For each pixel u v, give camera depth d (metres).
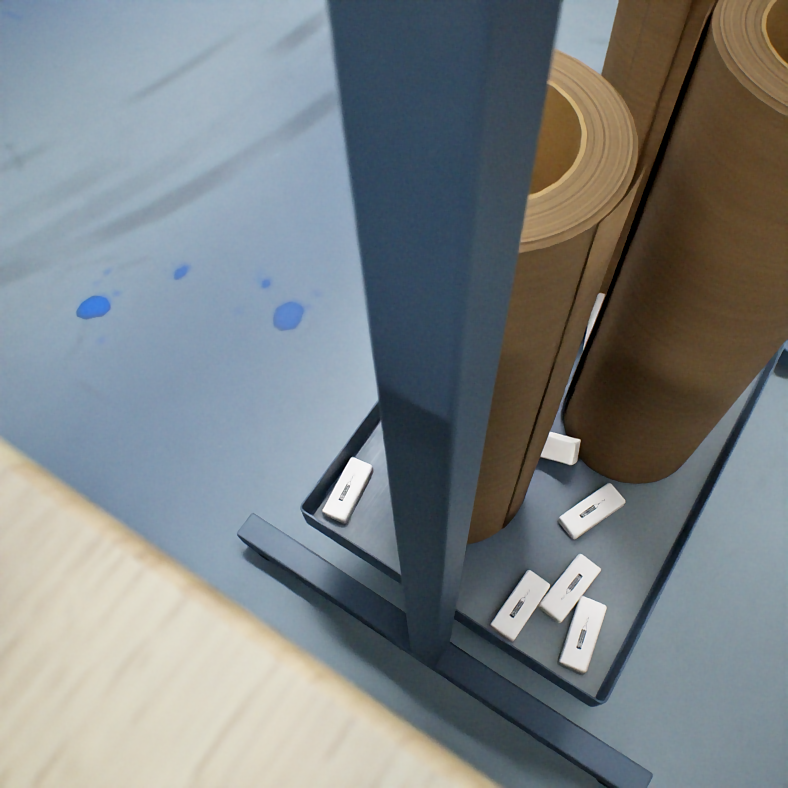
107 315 1.011
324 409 0.942
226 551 0.868
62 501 0.116
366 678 0.805
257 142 1.136
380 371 0.229
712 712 0.780
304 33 1.236
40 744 0.101
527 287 0.327
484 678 0.760
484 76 0.117
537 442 0.533
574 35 1.217
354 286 1.020
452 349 0.191
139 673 0.105
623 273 0.523
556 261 0.317
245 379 0.963
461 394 0.217
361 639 0.822
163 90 1.189
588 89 0.337
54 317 1.012
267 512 0.887
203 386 0.961
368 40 0.122
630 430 0.624
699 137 0.384
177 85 1.192
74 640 0.107
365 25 0.120
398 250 0.168
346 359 0.972
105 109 1.175
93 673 0.105
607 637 0.658
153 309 1.013
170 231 1.068
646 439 0.626
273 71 1.199
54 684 0.104
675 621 0.821
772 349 0.505
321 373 0.964
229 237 1.061
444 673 0.764
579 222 0.305
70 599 0.109
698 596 0.832
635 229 0.497
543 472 0.725
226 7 1.270
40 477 0.118
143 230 1.070
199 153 1.129
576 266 0.330
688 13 0.498
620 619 0.665
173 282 1.031
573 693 0.630
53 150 1.141
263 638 0.107
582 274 0.343
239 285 1.026
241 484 0.902
